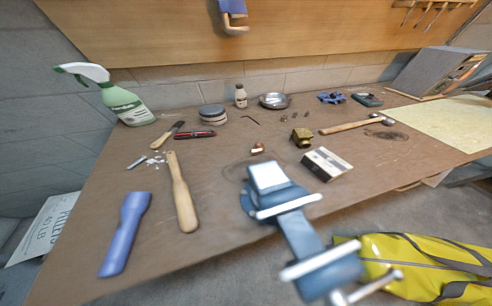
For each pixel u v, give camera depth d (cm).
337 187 37.1
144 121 55.9
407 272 61.9
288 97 70.0
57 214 73.2
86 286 23.4
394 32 67.0
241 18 46.2
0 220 93.9
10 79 43.2
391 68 89.1
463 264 60.3
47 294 22.7
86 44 40.7
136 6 37.8
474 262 65.1
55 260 25.8
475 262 65.0
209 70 58.0
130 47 44.0
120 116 50.8
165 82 56.8
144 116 54.7
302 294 16.6
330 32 58.3
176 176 35.4
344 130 55.3
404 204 113.1
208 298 75.1
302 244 22.4
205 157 44.5
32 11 34.7
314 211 32.5
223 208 32.9
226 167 41.6
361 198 34.9
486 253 68.9
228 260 86.8
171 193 35.5
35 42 38.8
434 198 117.0
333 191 36.2
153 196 34.9
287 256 88.4
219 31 47.3
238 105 66.4
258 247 91.7
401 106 70.1
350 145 49.0
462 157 45.2
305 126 57.1
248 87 69.8
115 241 25.6
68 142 65.4
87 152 72.9
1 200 82.3
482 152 46.9
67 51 41.9
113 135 52.2
